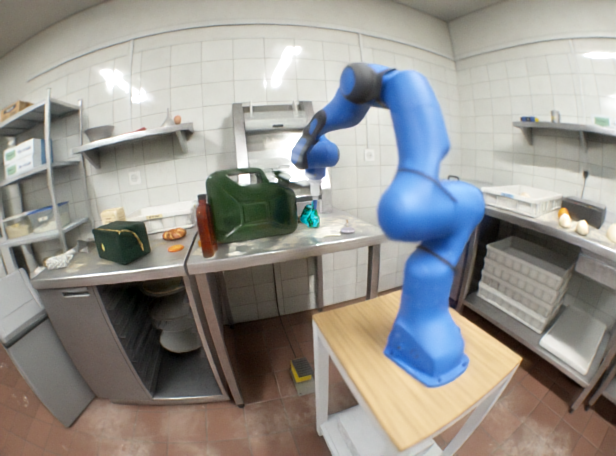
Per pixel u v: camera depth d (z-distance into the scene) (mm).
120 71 1130
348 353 536
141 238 834
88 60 1017
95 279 692
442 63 1712
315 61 1463
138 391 865
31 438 380
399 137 445
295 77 1462
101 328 755
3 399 459
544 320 882
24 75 808
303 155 821
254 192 924
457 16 1452
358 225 1083
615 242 455
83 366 758
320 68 1485
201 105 1357
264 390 1173
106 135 1100
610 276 432
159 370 1093
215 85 1346
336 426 805
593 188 787
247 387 1191
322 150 851
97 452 568
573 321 819
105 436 686
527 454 415
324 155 856
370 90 476
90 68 1043
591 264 549
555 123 877
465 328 541
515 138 1384
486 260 1356
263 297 1789
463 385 374
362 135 1685
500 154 1566
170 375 1070
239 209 922
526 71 1080
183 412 978
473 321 1483
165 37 1155
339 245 915
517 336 974
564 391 596
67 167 1145
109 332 768
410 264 477
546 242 1233
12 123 708
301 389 1165
